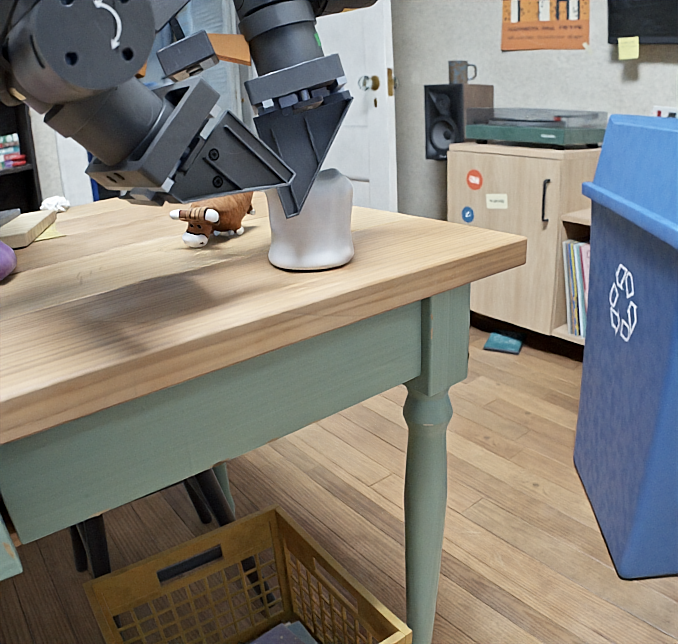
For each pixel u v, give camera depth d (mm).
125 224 711
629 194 935
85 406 302
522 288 1926
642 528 929
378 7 1785
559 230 1759
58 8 211
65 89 237
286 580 938
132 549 1161
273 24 387
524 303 1936
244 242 562
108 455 365
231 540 849
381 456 1474
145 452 383
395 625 650
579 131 1751
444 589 1035
